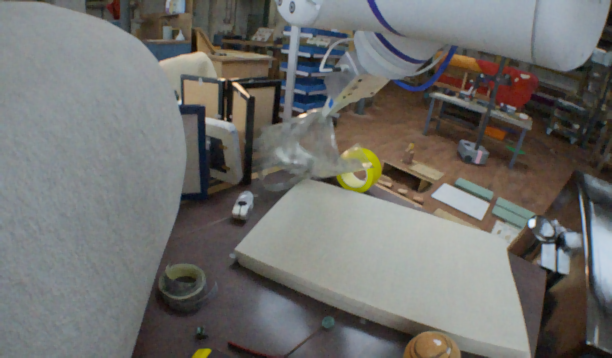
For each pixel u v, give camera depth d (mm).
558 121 5571
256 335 296
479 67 4132
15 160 82
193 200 516
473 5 113
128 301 142
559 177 2980
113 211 139
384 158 2753
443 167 2736
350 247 407
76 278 99
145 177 186
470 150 2868
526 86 3723
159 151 220
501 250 426
